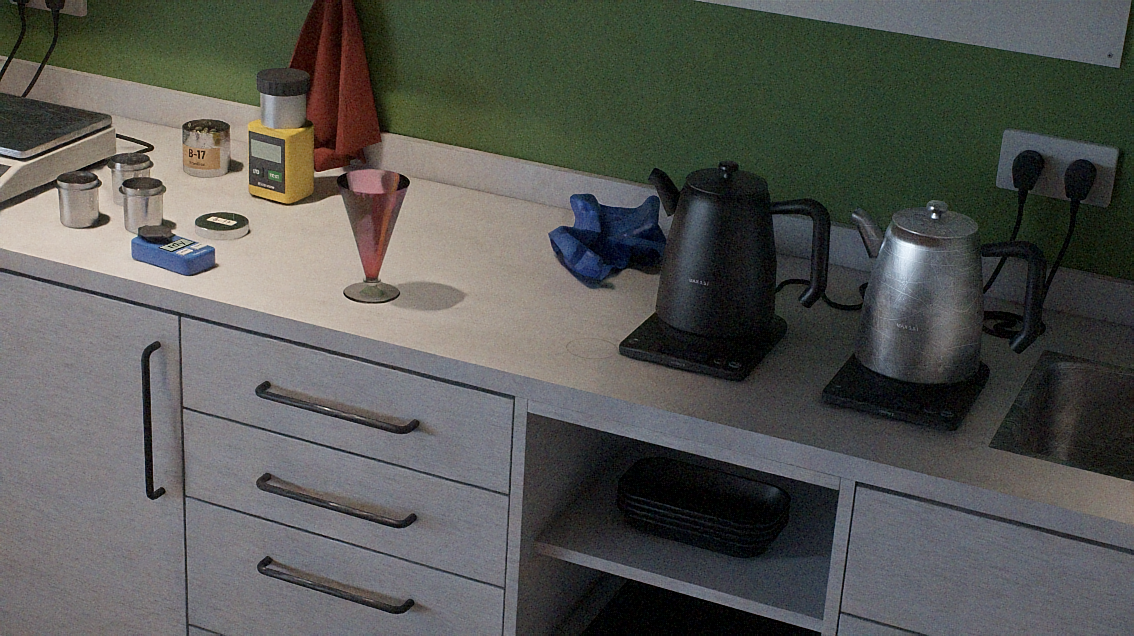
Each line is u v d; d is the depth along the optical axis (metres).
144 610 2.758
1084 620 2.142
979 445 2.239
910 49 2.624
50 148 2.861
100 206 2.809
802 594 2.387
